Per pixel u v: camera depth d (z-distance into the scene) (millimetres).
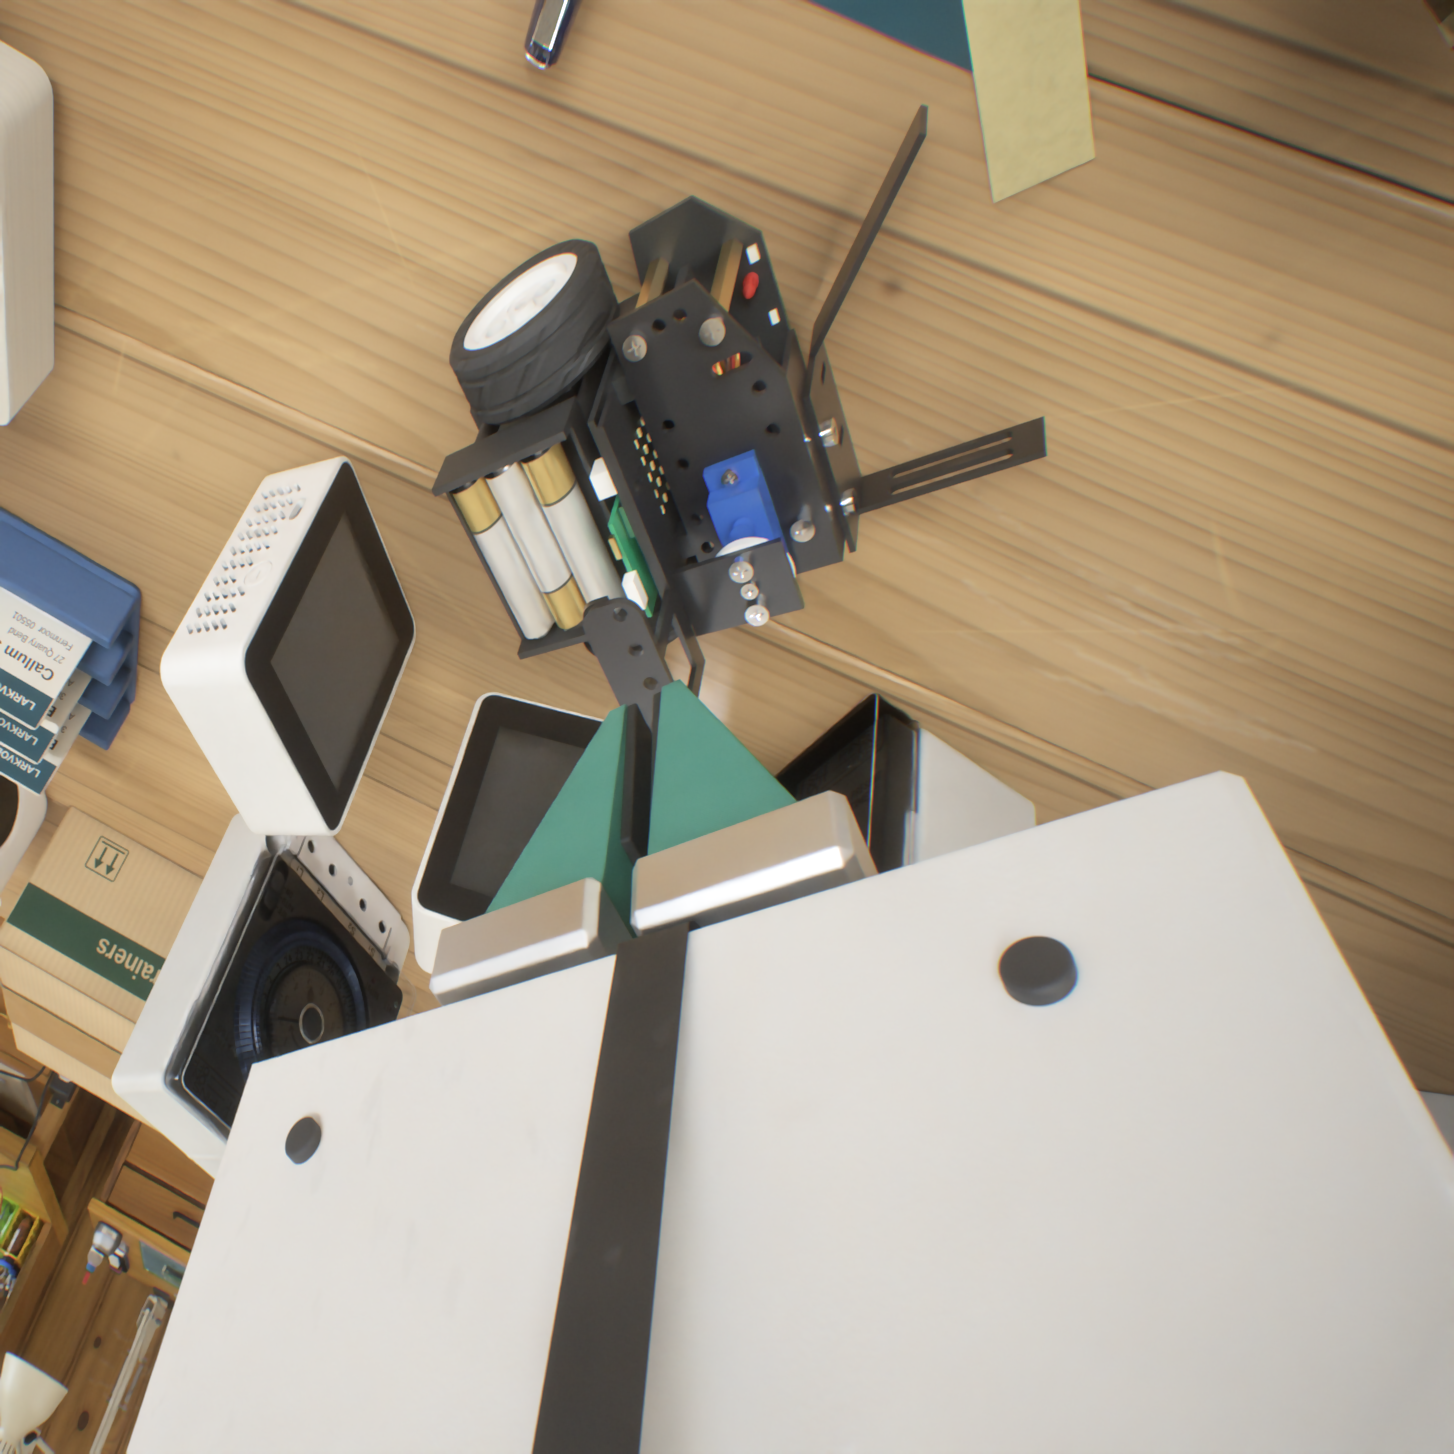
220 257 301
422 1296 114
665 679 220
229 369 327
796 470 231
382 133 258
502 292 262
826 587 291
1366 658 244
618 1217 96
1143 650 265
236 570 310
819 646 306
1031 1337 75
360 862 494
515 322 249
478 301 277
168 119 279
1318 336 207
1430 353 202
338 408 320
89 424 370
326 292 294
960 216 219
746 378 222
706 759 154
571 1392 85
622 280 257
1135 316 218
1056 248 215
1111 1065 83
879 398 251
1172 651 262
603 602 215
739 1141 101
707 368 224
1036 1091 86
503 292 261
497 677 370
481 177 255
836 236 231
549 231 257
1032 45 195
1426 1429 60
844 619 296
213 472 361
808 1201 92
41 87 277
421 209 266
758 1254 92
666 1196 102
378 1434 107
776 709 328
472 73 240
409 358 297
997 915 98
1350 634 242
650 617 271
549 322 231
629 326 225
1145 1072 81
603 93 231
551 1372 87
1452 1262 63
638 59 224
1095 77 196
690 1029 114
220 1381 127
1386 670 244
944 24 198
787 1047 104
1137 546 249
